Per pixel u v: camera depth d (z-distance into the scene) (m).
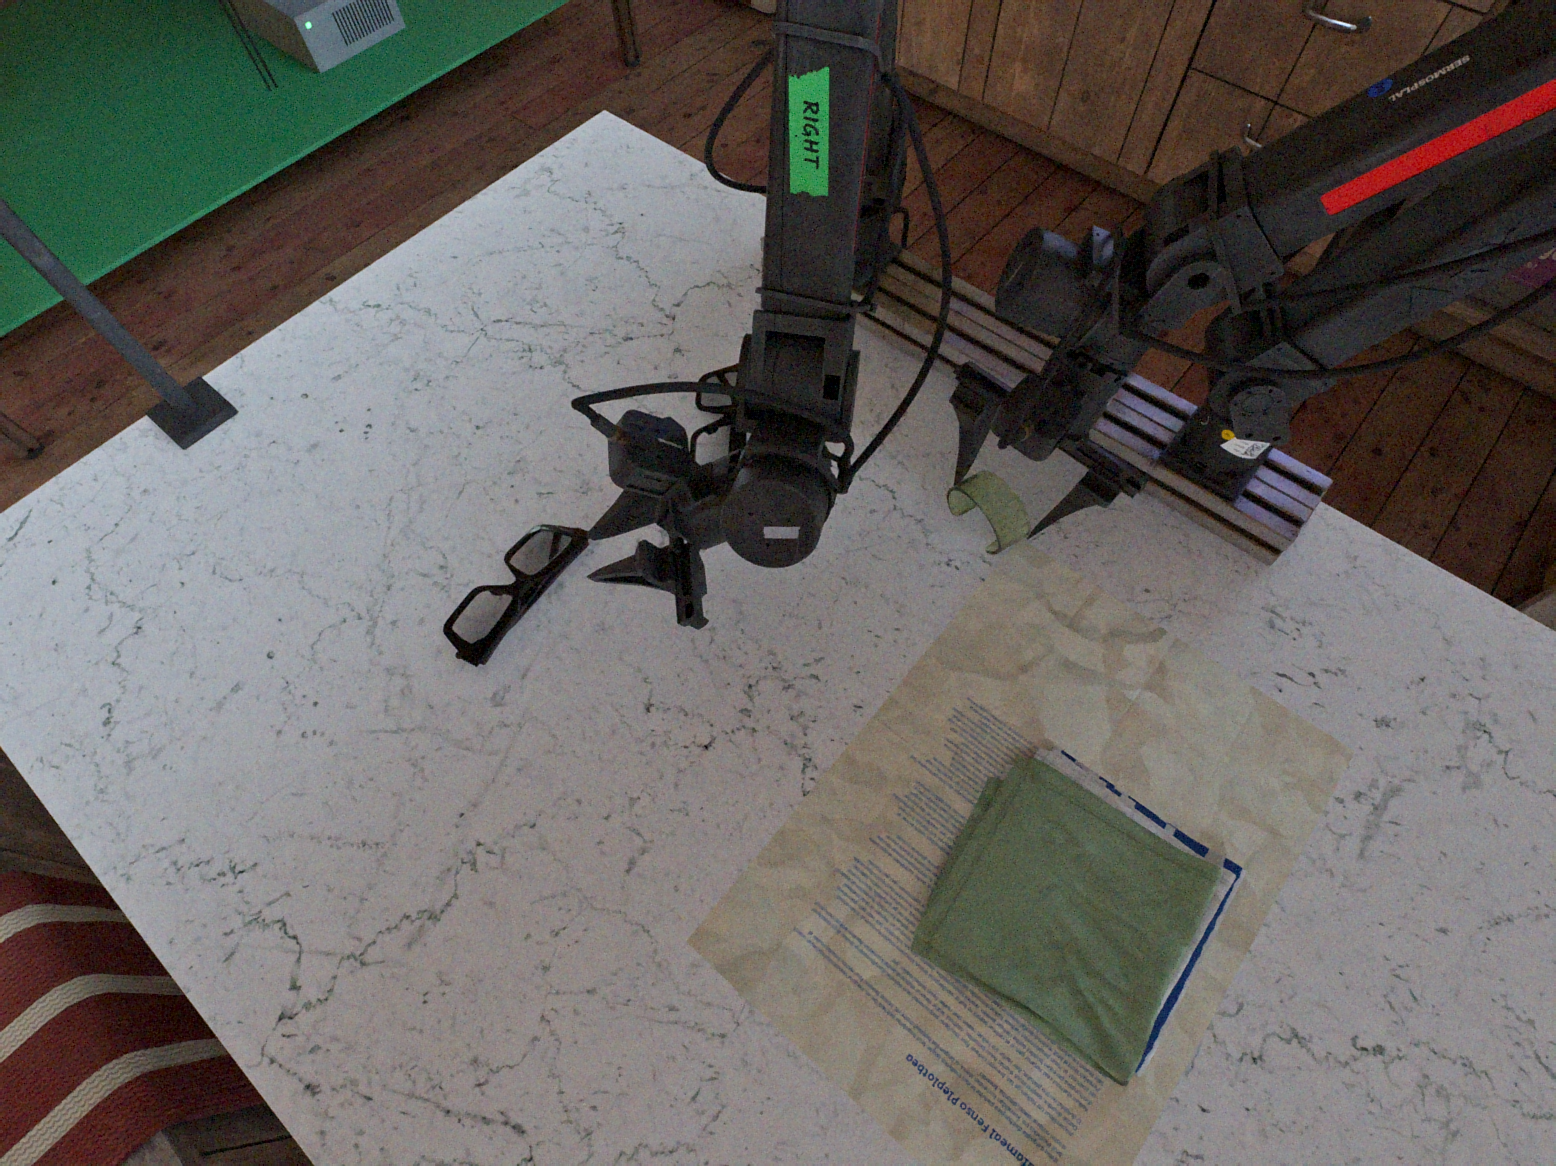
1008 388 0.659
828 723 0.637
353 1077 0.530
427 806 0.611
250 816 0.610
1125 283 0.542
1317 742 0.624
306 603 0.693
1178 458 0.692
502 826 0.604
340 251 2.056
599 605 0.688
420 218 2.109
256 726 0.642
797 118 0.440
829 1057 0.531
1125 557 0.702
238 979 0.558
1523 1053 0.526
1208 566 0.696
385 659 0.668
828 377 0.536
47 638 0.681
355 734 0.638
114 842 0.602
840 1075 0.526
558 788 0.616
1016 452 0.755
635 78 2.380
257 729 0.641
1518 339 1.709
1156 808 0.602
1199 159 1.858
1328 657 0.656
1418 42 1.465
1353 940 0.559
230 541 0.723
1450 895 0.571
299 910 0.578
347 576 0.704
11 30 2.141
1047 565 0.699
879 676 0.654
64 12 2.177
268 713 0.647
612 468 0.527
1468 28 1.407
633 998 0.549
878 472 0.747
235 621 0.686
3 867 0.786
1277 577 0.691
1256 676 0.650
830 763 0.622
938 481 0.741
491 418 0.783
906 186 2.138
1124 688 0.646
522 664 0.664
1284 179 0.466
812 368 0.508
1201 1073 0.524
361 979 0.557
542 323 0.840
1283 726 0.630
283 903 0.580
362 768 0.625
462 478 0.751
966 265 1.997
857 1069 0.528
